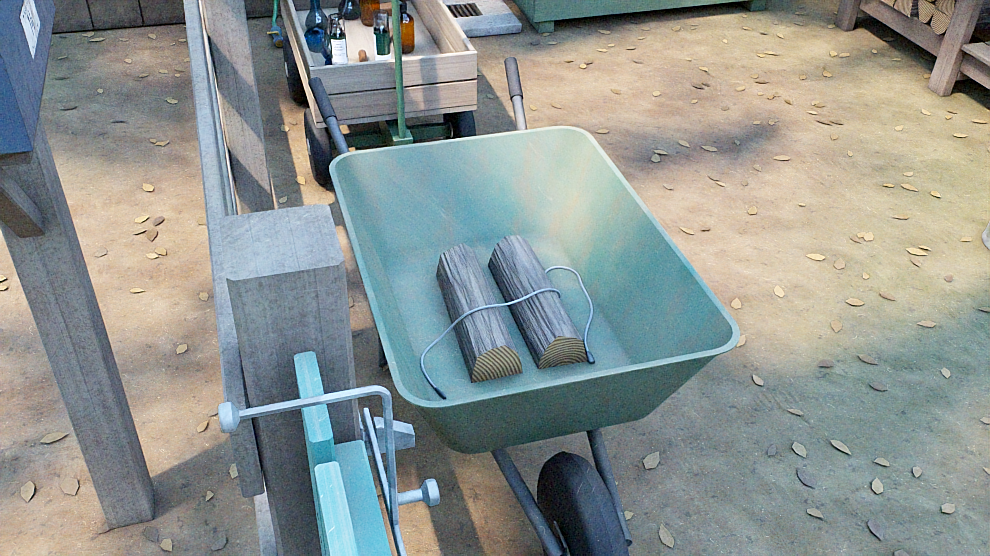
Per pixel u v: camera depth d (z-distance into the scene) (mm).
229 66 2416
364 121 2852
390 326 1743
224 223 854
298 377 812
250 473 928
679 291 1817
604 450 1831
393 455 822
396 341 1730
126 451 1868
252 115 2513
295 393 882
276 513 973
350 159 2117
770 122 3480
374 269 1928
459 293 2002
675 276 1834
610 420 1766
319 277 811
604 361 1937
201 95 1380
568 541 1690
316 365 824
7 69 1149
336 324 847
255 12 4150
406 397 1509
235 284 791
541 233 2293
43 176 1485
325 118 2417
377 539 831
